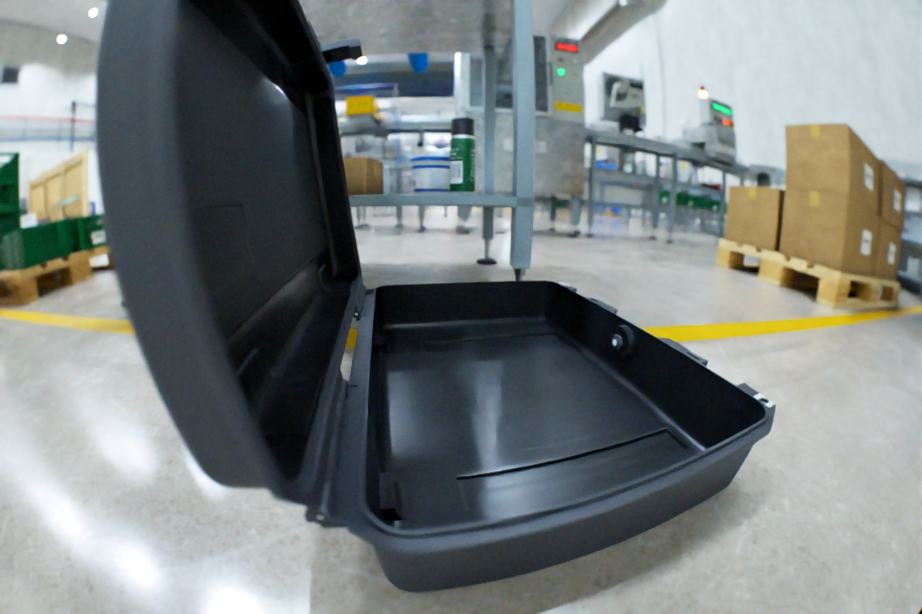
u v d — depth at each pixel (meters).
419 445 0.310
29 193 4.219
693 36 4.615
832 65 1.684
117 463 0.218
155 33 0.055
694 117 5.419
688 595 0.130
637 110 2.299
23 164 3.965
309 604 0.148
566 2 10.353
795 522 0.142
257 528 0.201
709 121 2.076
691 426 0.286
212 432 0.105
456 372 0.452
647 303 0.781
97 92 0.063
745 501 0.191
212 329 0.088
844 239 0.643
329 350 0.279
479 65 2.432
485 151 1.125
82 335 0.494
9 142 4.033
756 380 0.381
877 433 0.168
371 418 0.256
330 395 0.219
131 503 0.181
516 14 0.554
